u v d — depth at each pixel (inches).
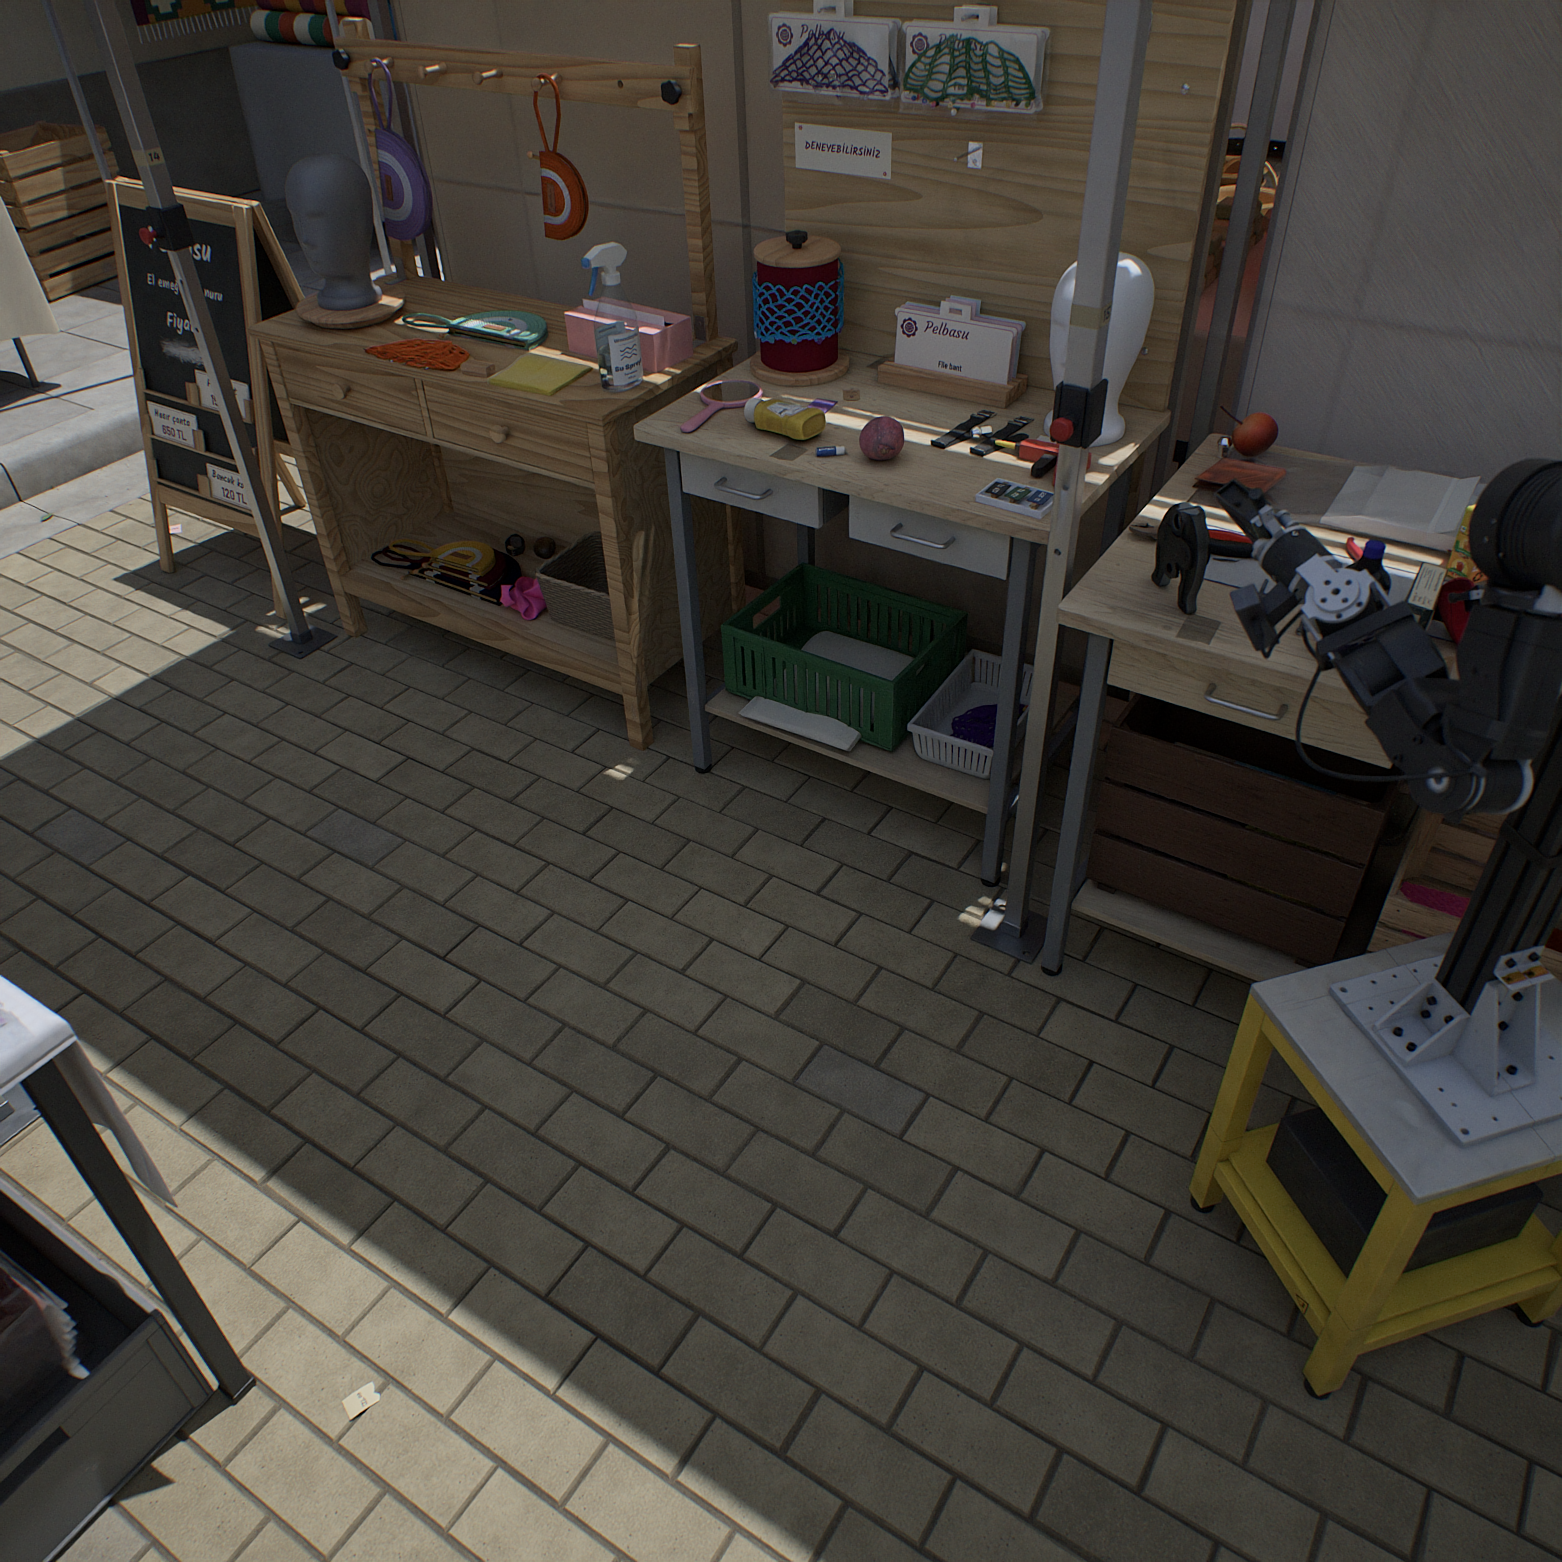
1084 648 104.81
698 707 101.36
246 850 100.15
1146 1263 70.39
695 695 100.73
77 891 96.95
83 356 176.56
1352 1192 62.25
